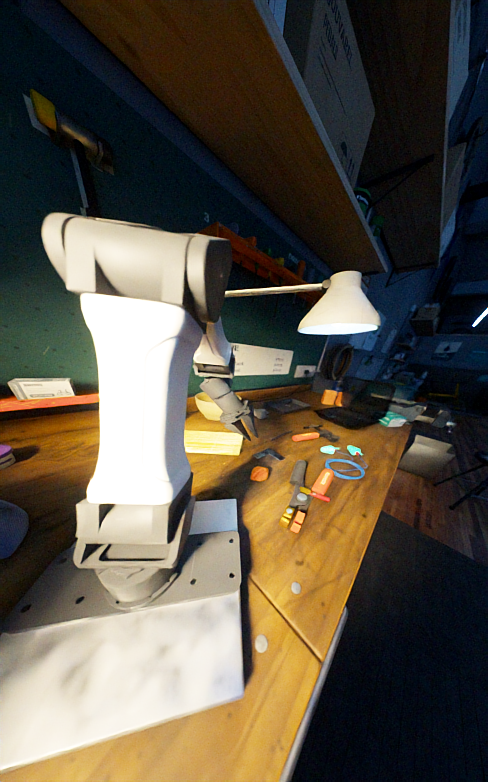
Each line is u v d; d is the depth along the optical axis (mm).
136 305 114
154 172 381
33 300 350
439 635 691
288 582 216
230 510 286
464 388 4744
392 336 2539
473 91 964
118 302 113
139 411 127
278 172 472
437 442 1766
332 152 421
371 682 573
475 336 4388
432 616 742
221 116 370
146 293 121
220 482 362
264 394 1014
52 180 308
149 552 164
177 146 401
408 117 579
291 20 329
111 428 130
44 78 268
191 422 618
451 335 4640
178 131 392
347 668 594
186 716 132
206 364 360
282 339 911
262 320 766
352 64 381
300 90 324
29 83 263
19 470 336
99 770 113
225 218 506
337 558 248
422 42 443
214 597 185
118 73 317
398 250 1253
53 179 308
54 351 399
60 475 335
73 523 255
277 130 382
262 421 696
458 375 4749
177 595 178
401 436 704
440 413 780
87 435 472
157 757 118
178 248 108
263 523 286
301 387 1286
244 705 139
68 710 123
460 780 450
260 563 232
